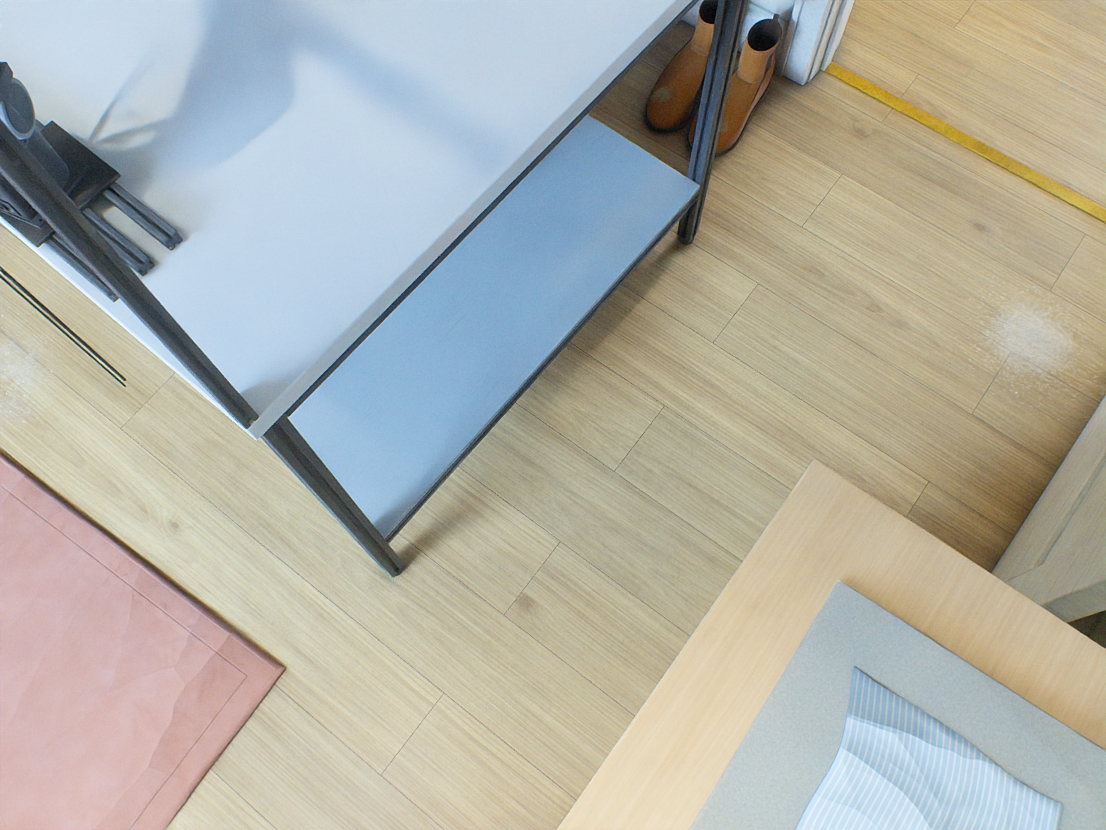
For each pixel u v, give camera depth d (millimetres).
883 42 2251
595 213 1815
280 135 1128
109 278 691
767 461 1860
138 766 1662
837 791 810
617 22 1183
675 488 1843
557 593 1770
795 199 2089
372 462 1633
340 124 1132
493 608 1762
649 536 1808
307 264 1059
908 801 806
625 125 2175
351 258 1061
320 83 1156
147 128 1136
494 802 1635
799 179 2108
